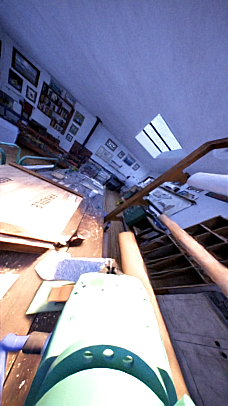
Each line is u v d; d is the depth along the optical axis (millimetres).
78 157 4450
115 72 1409
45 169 1308
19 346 67
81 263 275
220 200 1977
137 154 4493
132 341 62
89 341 54
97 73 1666
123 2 784
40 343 68
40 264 329
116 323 71
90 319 73
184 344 965
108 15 914
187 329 1012
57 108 3677
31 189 476
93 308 83
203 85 900
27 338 70
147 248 2101
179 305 1162
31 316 248
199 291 1414
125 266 476
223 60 709
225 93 851
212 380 773
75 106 3659
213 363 811
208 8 584
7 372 184
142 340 63
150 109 1582
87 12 1001
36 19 1520
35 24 1625
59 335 64
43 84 3124
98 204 1222
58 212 463
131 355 51
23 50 2794
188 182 574
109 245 1712
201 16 620
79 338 61
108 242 1760
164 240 1970
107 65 1395
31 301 263
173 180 646
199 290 1420
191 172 2540
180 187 3061
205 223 1539
